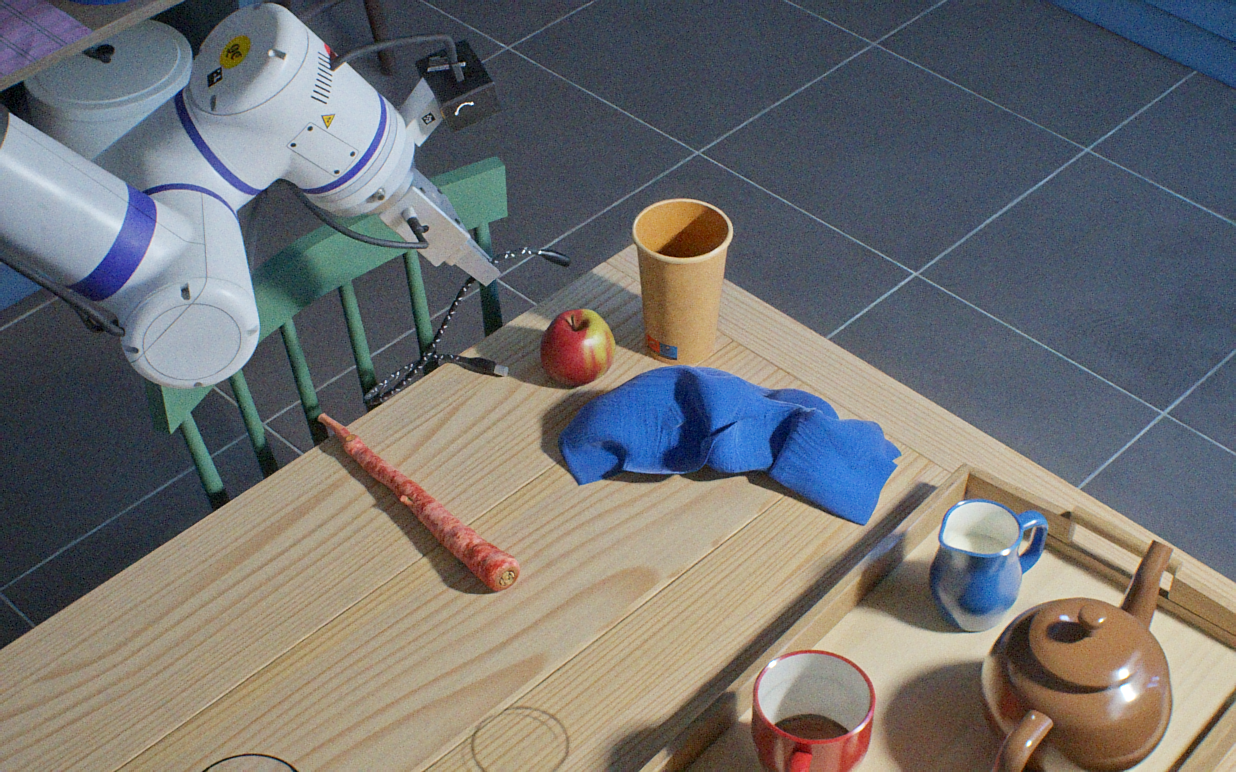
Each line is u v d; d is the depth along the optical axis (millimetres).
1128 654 1570
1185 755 1651
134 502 2950
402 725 1697
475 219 2080
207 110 1622
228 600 1797
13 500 2955
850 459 1874
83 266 1517
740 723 1683
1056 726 1562
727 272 3303
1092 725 1555
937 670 1719
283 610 1788
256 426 1981
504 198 2083
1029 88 3664
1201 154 3519
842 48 3760
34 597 2820
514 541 1844
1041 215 3401
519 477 1902
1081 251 3333
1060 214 3403
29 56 3014
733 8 3859
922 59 3732
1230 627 1722
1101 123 3586
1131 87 3664
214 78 1624
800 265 3314
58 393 3118
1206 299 3244
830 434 1866
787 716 1655
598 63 3733
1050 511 1795
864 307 3238
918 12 3845
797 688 1644
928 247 3343
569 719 1699
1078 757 1566
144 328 1534
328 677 1734
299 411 3082
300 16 3501
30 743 1685
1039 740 1546
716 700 1657
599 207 3428
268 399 3102
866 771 1646
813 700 1651
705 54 3750
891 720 1682
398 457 1922
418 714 1705
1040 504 1801
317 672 1738
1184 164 3499
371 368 2081
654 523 1858
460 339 3194
